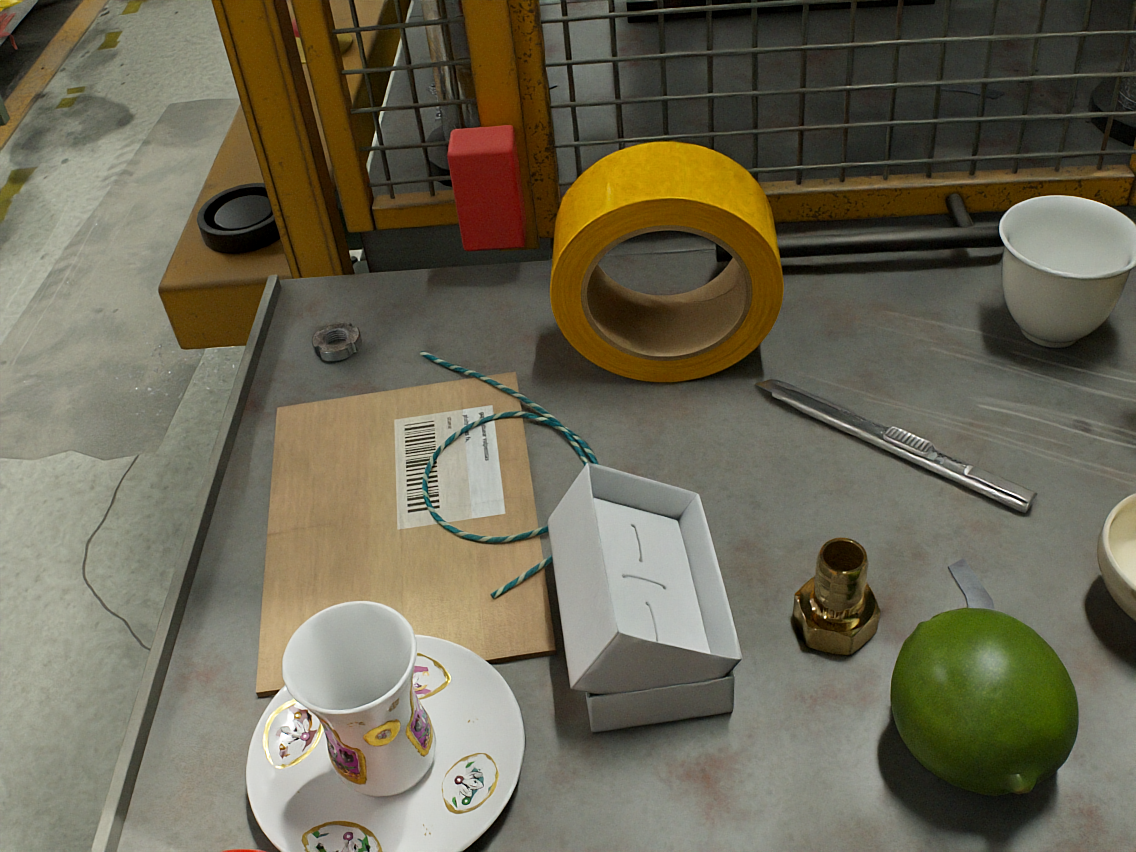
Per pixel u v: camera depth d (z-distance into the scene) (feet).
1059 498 1.701
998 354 1.939
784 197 2.188
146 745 1.559
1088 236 1.913
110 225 7.931
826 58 2.739
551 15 3.057
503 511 1.785
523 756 1.448
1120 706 1.443
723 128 2.548
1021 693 1.267
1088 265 1.936
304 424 1.975
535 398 1.979
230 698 1.602
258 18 2.081
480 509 1.793
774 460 1.818
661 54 2.013
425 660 1.581
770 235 1.794
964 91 2.565
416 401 1.987
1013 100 2.525
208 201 2.860
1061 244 1.947
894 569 1.642
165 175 8.342
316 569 1.740
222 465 1.914
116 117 9.103
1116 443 1.766
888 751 1.440
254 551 1.795
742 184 1.812
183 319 2.772
